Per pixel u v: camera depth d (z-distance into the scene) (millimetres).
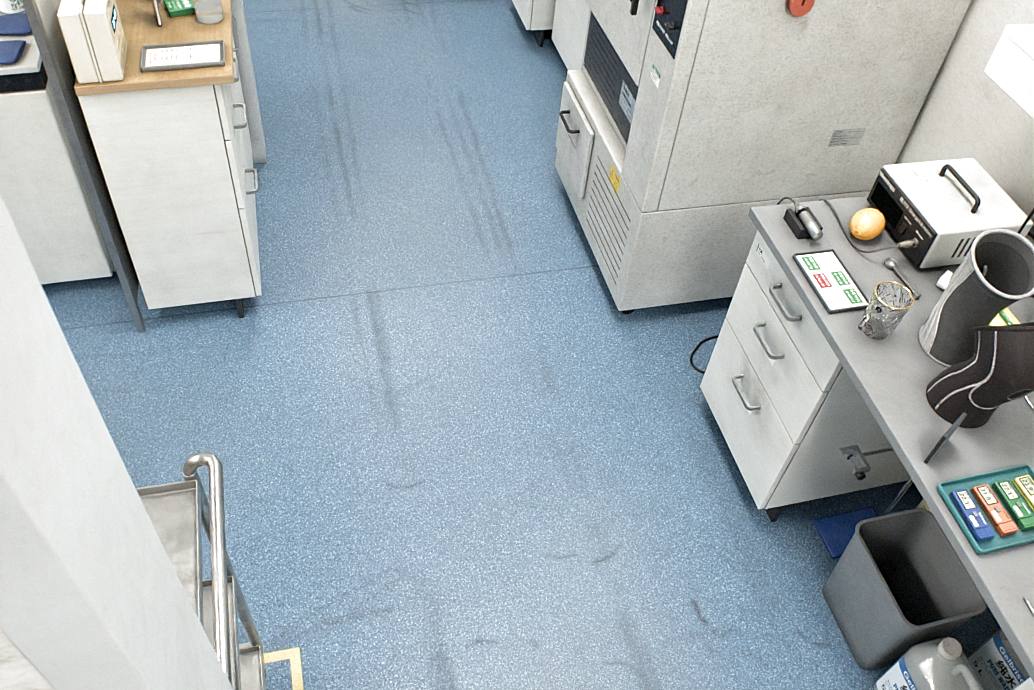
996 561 1529
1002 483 1623
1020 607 1471
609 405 2719
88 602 434
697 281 2870
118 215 2427
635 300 2866
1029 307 1989
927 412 1751
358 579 2267
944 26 2313
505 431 2622
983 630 2299
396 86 3814
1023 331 1521
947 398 1717
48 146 2432
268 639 2140
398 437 2577
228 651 1209
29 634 444
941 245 1976
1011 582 1503
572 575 2323
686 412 2724
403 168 3429
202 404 2599
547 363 2814
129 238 2495
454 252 3128
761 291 2224
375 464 2508
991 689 2125
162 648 575
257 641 1949
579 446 2606
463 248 3146
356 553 2316
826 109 2439
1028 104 1852
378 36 4087
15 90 2284
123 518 524
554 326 2925
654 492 2518
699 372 2839
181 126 2271
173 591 637
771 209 2151
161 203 2434
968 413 1700
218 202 2480
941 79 2457
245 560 2276
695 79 2253
